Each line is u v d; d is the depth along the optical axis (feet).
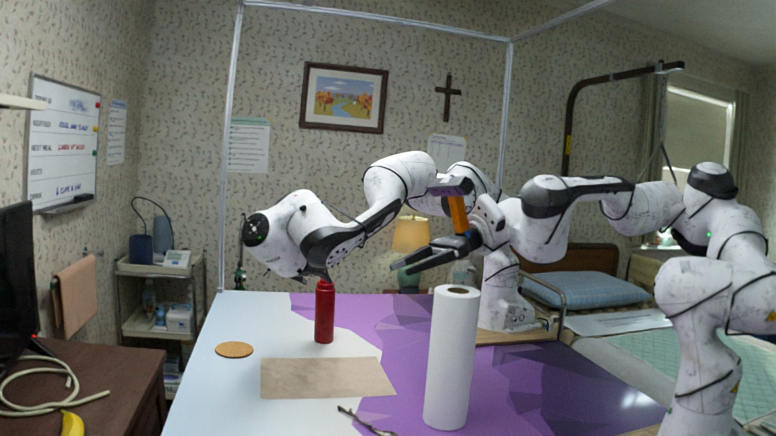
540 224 2.748
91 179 4.813
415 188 3.584
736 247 2.335
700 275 2.152
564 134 8.849
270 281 7.617
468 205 3.741
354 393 3.134
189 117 6.959
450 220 8.507
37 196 3.472
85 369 2.754
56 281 3.554
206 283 7.023
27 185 3.252
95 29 4.447
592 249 9.080
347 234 2.943
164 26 6.660
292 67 7.400
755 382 4.365
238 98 7.180
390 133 8.018
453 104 8.315
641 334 6.096
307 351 3.765
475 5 8.261
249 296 5.016
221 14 6.937
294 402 2.896
